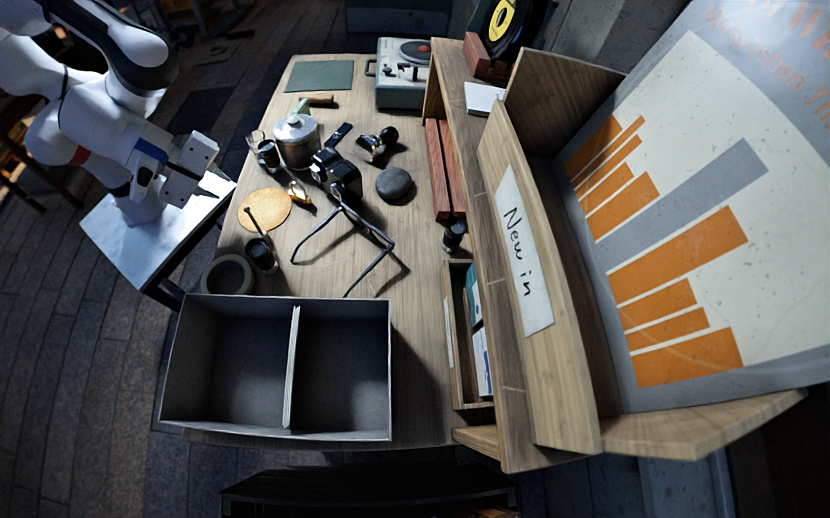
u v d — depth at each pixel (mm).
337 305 412
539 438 209
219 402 401
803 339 107
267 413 406
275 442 390
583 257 303
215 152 437
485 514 436
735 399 141
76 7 203
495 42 442
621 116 254
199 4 2193
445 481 554
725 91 154
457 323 505
